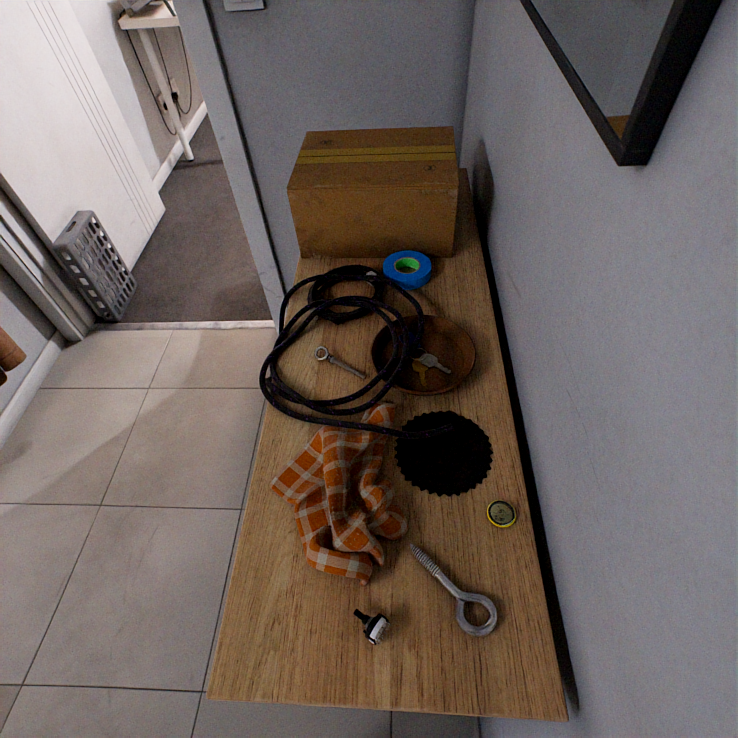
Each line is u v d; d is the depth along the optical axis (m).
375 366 0.637
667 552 0.276
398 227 0.768
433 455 0.569
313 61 1.064
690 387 0.252
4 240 1.518
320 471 0.562
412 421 0.601
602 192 0.360
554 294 0.478
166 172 2.706
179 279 2.094
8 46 1.500
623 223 0.327
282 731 1.036
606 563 0.358
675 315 0.265
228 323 1.881
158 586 1.253
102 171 1.945
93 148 1.889
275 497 0.550
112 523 1.378
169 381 1.715
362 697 0.420
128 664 1.141
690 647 0.256
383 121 1.163
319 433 0.584
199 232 2.323
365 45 1.034
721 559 0.230
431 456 0.568
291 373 0.669
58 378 1.764
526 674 0.422
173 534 1.343
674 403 0.267
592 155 0.379
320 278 0.759
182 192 2.590
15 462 1.538
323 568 0.458
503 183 0.710
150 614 1.210
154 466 1.491
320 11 0.989
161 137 2.674
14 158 1.506
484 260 0.883
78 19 2.005
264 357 1.756
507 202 0.685
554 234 0.475
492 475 0.548
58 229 1.692
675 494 0.267
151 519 1.377
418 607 0.464
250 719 1.054
